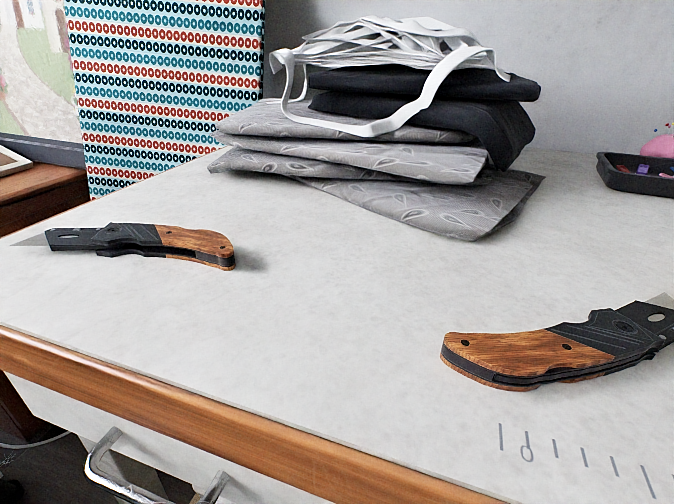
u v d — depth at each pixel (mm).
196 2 590
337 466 138
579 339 171
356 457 134
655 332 183
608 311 189
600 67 558
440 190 339
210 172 380
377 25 379
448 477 128
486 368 158
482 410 152
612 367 169
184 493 825
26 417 881
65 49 783
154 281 225
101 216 303
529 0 547
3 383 817
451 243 278
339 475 141
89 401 189
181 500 813
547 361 158
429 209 300
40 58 813
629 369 173
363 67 402
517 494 124
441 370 170
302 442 140
